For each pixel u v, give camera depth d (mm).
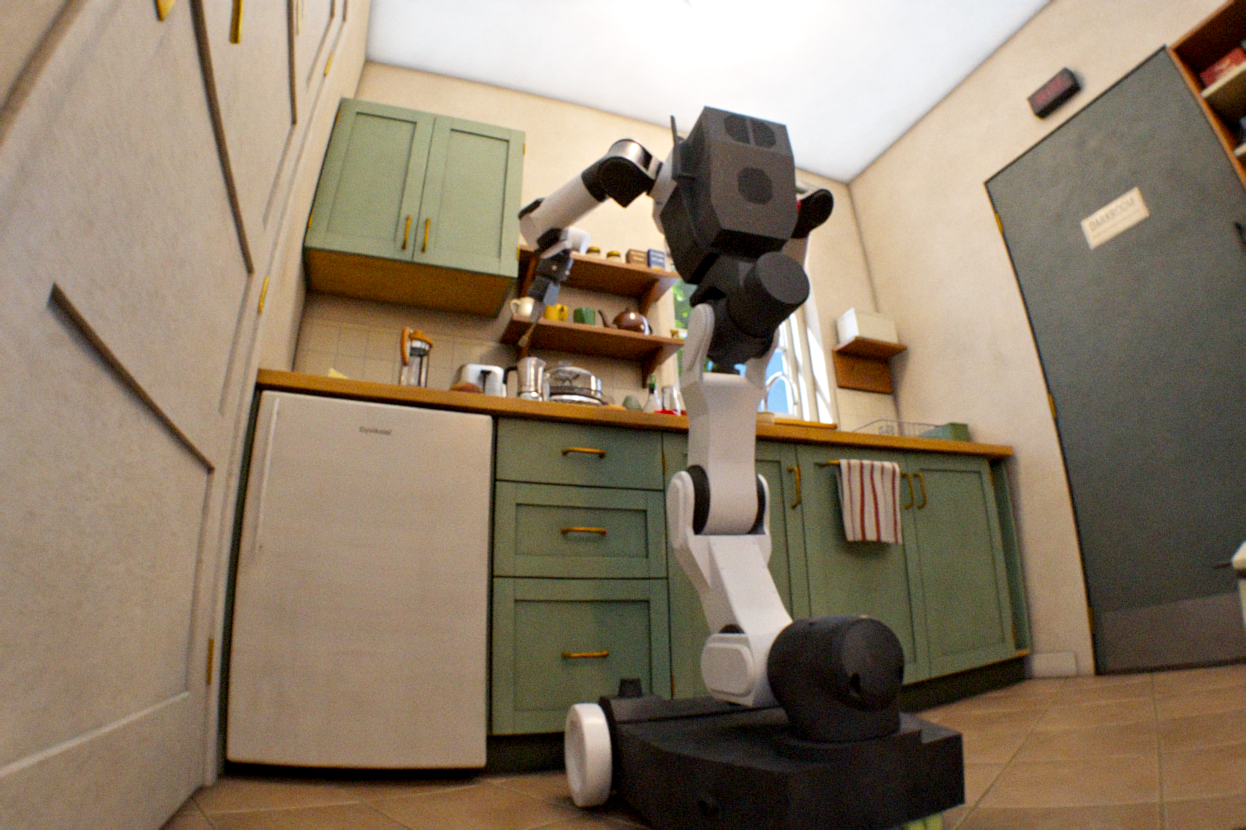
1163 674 1459
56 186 416
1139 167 1793
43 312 428
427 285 2073
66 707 487
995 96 2432
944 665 1784
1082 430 1964
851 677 739
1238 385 1433
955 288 2620
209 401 1011
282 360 1750
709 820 741
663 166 1350
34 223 392
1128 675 1589
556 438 1602
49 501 479
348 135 2006
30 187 376
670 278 2421
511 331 2182
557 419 1616
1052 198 2157
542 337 2233
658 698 1144
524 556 1464
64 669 492
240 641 1130
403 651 1247
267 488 1262
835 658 754
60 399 494
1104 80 1911
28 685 416
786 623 1041
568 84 2739
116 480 646
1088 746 995
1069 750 1004
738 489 1225
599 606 1490
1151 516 1662
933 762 714
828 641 778
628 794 968
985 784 927
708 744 870
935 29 2360
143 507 743
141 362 674
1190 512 1534
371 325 2128
